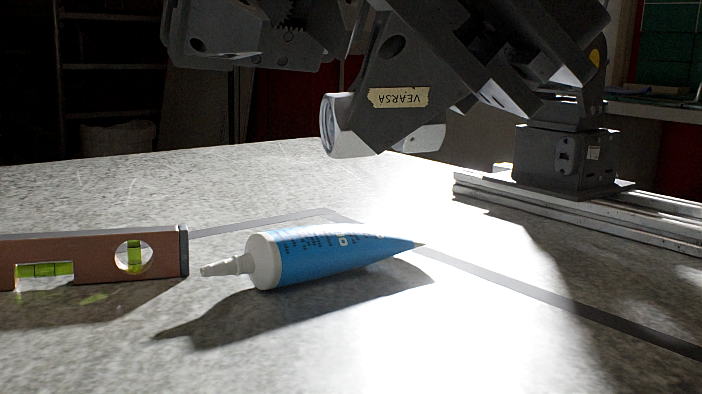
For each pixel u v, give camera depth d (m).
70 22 5.677
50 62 6.310
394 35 0.213
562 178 0.794
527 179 0.830
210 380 0.408
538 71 0.221
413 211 0.809
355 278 0.583
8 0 4.283
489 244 0.691
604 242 0.711
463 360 0.443
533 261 0.643
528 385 0.414
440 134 0.260
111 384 0.399
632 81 1.944
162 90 4.454
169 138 3.807
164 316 0.495
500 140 2.277
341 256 0.565
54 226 0.701
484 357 0.448
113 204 0.794
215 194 0.858
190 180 0.930
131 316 0.493
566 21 0.220
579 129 0.785
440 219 0.778
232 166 1.033
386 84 0.225
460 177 0.896
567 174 0.775
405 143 0.258
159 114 3.973
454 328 0.491
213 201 0.823
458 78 0.217
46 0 3.666
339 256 0.564
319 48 0.382
